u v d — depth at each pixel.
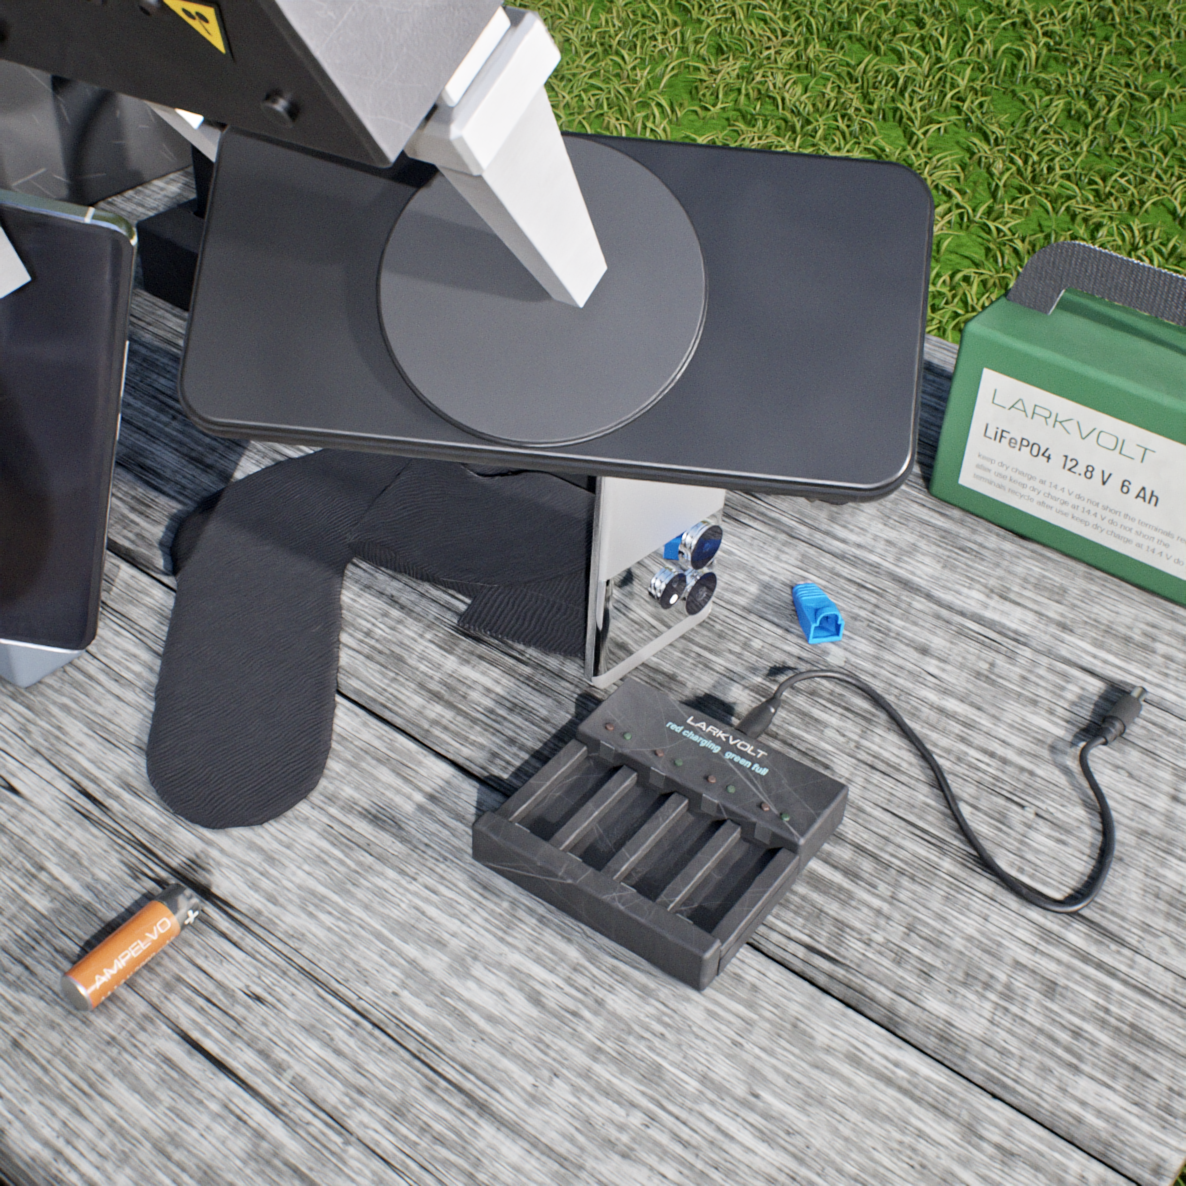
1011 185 2.821
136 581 0.688
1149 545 0.699
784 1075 0.510
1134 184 2.876
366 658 0.656
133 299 0.876
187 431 0.779
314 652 0.652
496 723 0.629
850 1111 0.500
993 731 0.638
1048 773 0.621
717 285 0.331
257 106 0.264
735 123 2.953
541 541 0.706
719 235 0.333
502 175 0.287
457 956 0.540
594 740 0.600
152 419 0.785
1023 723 0.643
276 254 0.336
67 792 0.591
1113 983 0.544
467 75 0.267
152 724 0.618
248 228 0.337
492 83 0.269
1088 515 0.711
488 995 0.529
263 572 0.691
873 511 0.752
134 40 0.267
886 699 0.650
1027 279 0.712
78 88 0.919
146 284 0.880
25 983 0.524
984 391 0.715
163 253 0.856
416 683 0.645
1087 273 0.693
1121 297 0.689
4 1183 1.231
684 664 0.661
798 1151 0.489
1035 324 0.707
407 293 0.331
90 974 0.511
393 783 0.601
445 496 0.722
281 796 0.590
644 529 0.613
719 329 0.329
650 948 0.536
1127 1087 0.512
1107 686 0.662
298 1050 0.509
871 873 0.577
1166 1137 0.498
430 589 0.692
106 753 0.607
